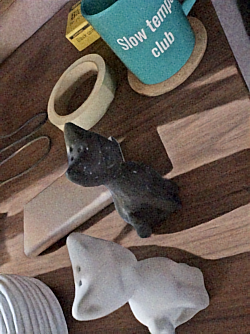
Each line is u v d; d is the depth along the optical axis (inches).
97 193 11.36
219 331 7.53
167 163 10.71
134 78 13.60
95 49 17.27
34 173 15.81
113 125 13.44
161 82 12.38
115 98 14.18
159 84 12.40
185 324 8.09
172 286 6.82
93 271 5.50
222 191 9.01
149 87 12.71
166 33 10.76
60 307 10.44
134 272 5.73
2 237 15.18
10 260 13.99
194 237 8.95
